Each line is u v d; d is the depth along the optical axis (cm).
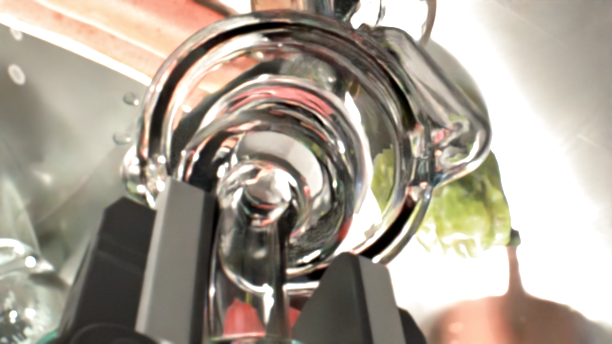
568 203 32.3
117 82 30.7
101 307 9.5
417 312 34.4
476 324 34.6
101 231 10.7
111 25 26.0
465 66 30.2
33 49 30.3
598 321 34.4
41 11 26.9
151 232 11.3
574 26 29.6
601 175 31.8
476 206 28.3
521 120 31.0
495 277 33.6
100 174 32.2
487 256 33.3
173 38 25.9
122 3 25.8
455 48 30.0
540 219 32.6
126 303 9.8
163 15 25.9
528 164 31.7
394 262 33.4
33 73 30.6
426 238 29.0
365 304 11.8
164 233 10.8
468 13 29.5
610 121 31.0
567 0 29.3
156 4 26.0
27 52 30.3
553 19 29.5
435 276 33.7
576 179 31.9
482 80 30.4
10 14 26.4
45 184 32.5
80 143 31.7
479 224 28.5
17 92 30.9
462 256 29.8
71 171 32.2
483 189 28.7
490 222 28.9
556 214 32.5
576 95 30.6
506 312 34.3
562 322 34.5
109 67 30.5
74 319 9.1
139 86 30.8
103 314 9.4
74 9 25.9
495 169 29.6
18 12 26.5
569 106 30.8
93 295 9.6
